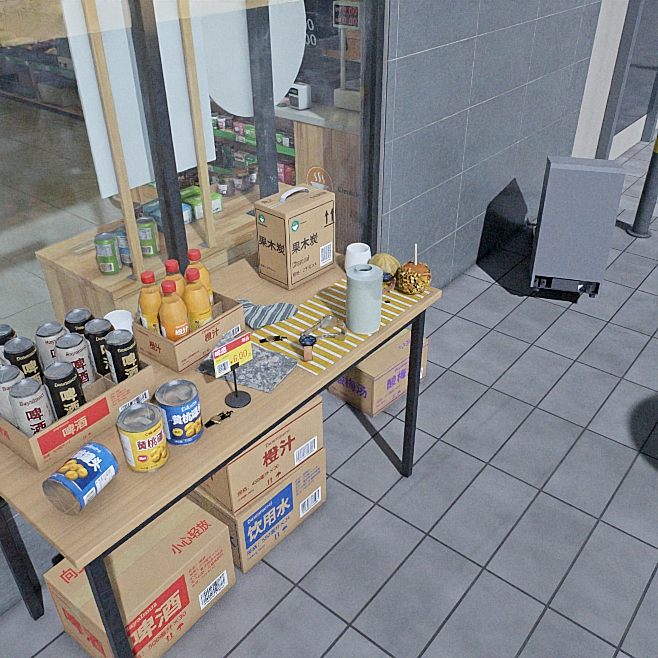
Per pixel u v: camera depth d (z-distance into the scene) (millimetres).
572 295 3305
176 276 1604
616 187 2921
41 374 1406
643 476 2263
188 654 1744
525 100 3379
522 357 2861
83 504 1179
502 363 2826
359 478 2270
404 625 1807
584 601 1862
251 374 1548
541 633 1782
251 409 1447
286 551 2018
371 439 2435
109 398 1373
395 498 2192
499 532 2069
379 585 1913
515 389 2674
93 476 1195
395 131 2549
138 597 1608
